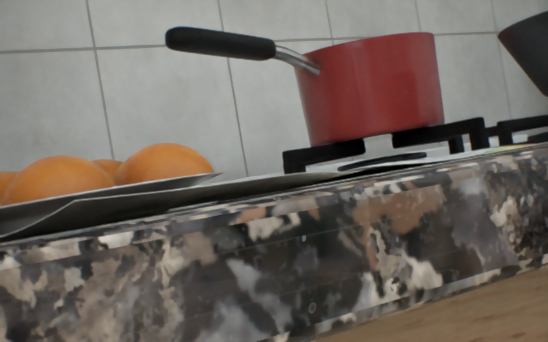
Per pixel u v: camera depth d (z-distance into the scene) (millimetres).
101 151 906
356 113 814
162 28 966
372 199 220
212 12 1009
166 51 966
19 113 857
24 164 855
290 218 204
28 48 870
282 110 1056
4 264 163
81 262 172
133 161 685
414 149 1185
